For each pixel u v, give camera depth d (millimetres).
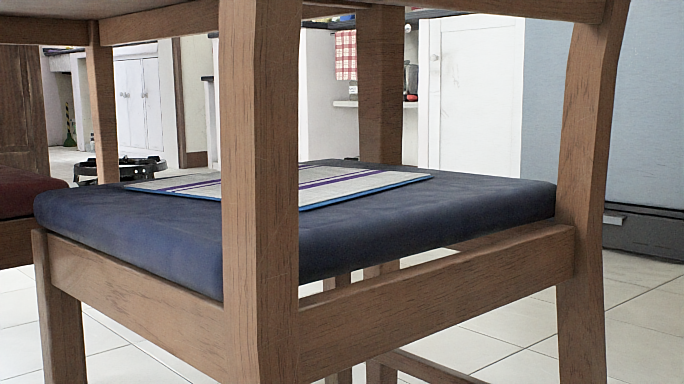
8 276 1994
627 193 2042
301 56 3277
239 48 374
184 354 483
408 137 3636
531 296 1733
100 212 577
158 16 1498
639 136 1993
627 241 2089
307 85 3279
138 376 1291
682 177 1915
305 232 480
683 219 1968
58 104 6393
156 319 511
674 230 1978
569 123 661
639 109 1984
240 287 404
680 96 1893
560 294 692
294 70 385
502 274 589
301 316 434
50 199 659
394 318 497
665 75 1917
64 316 699
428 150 2944
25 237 754
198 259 446
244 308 403
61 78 6383
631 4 1965
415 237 543
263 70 371
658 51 1923
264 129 377
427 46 2870
